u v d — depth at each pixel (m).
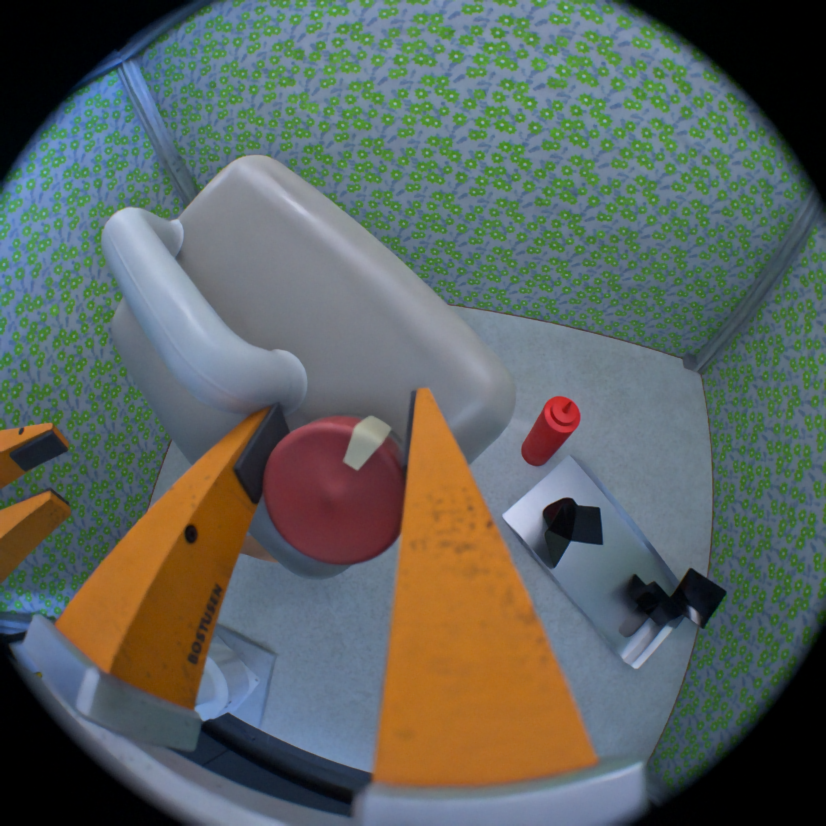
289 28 0.201
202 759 0.581
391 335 0.116
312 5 0.166
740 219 0.265
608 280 0.520
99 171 0.276
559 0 0.114
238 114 0.346
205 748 0.662
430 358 0.116
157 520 0.060
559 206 0.424
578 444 0.564
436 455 0.072
